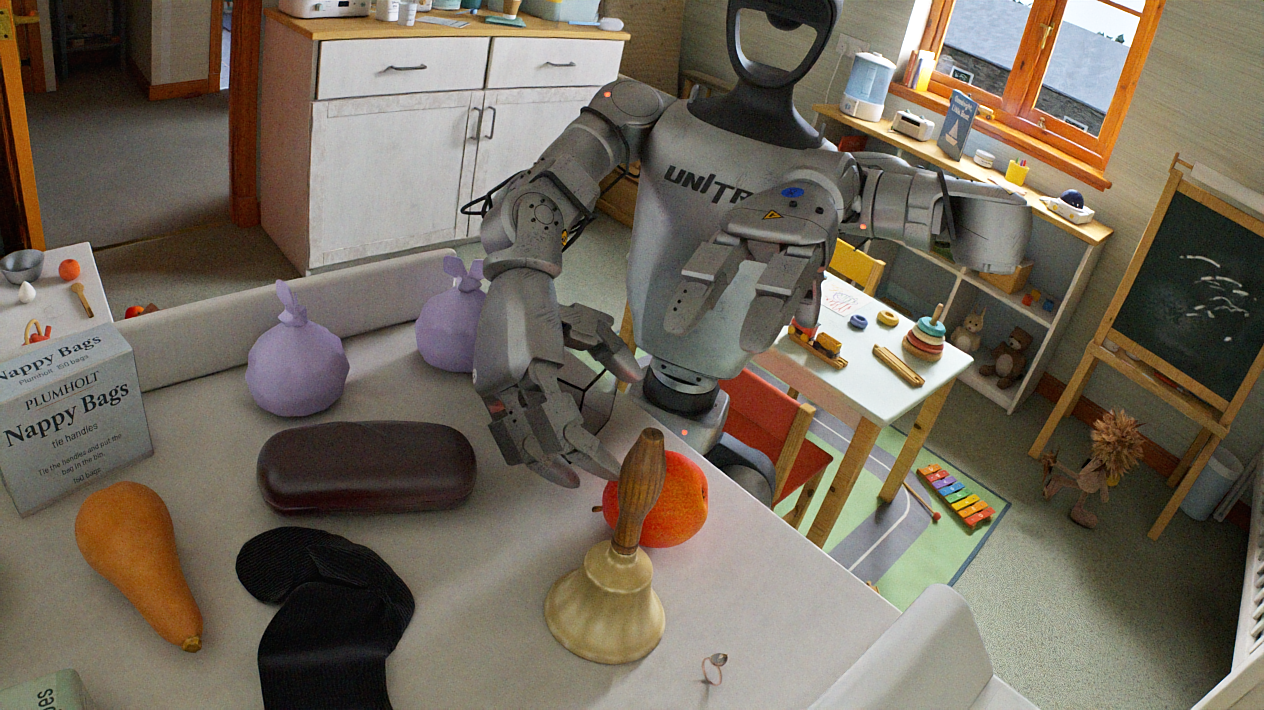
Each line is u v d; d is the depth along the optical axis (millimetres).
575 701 427
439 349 655
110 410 457
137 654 368
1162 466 2514
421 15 2476
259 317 610
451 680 421
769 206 553
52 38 3930
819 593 543
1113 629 1761
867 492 2104
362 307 687
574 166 570
